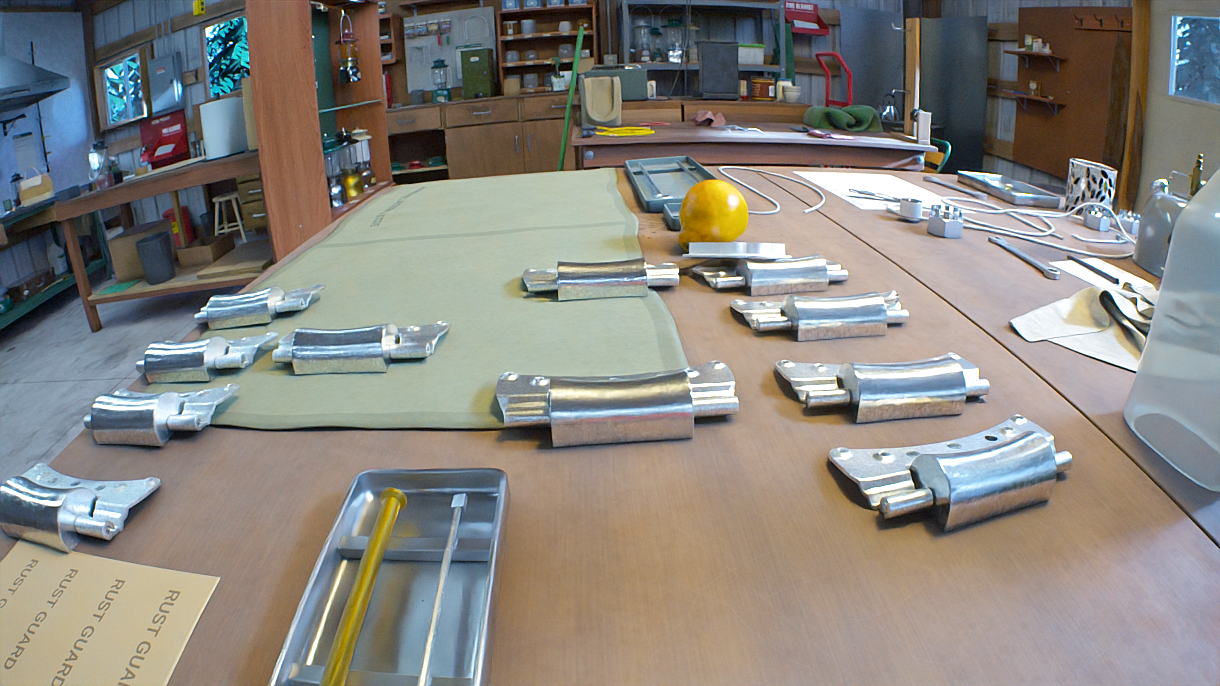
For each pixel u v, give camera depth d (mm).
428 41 4351
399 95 4549
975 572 206
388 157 3300
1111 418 290
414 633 195
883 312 410
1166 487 223
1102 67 2533
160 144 4441
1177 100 2016
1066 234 706
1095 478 243
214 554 227
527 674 184
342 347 383
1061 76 2945
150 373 376
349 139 2897
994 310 452
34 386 2187
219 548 231
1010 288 500
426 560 230
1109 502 225
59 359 2495
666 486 277
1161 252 528
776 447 300
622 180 984
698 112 2572
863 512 250
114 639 170
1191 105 1927
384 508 239
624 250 610
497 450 308
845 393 323
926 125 2167
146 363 375
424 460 300
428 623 200
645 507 265
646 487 277
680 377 316
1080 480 244
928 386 311
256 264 2852
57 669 147
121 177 2664
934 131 3922
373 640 191
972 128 4005
